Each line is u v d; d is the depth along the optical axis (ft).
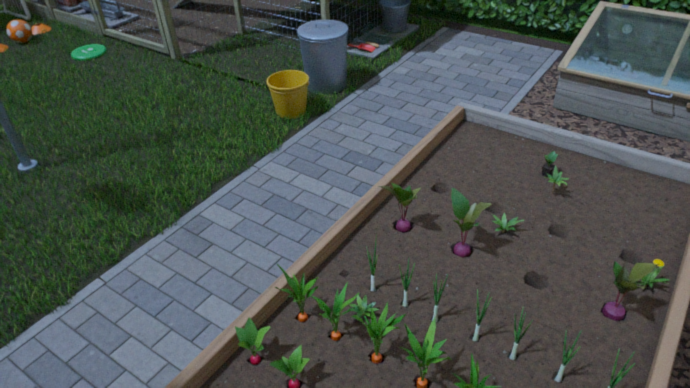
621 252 5.554
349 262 5.572
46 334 7.019
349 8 16.164
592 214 6.016
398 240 5.794
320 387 4.457
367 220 6.073
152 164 10.023
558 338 4.750
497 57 13.092
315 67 11.491
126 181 9.406
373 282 5.220
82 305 7.385
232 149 10.322
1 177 9.798
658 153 9.711
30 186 9.507
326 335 4.860
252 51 13.930
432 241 5.768
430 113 11.104
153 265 7.939
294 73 11.237
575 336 4.756
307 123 10.979
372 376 4.516
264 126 10.920
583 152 6.937
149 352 6.739
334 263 5.570
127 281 7.706
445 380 4.467
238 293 7.449
